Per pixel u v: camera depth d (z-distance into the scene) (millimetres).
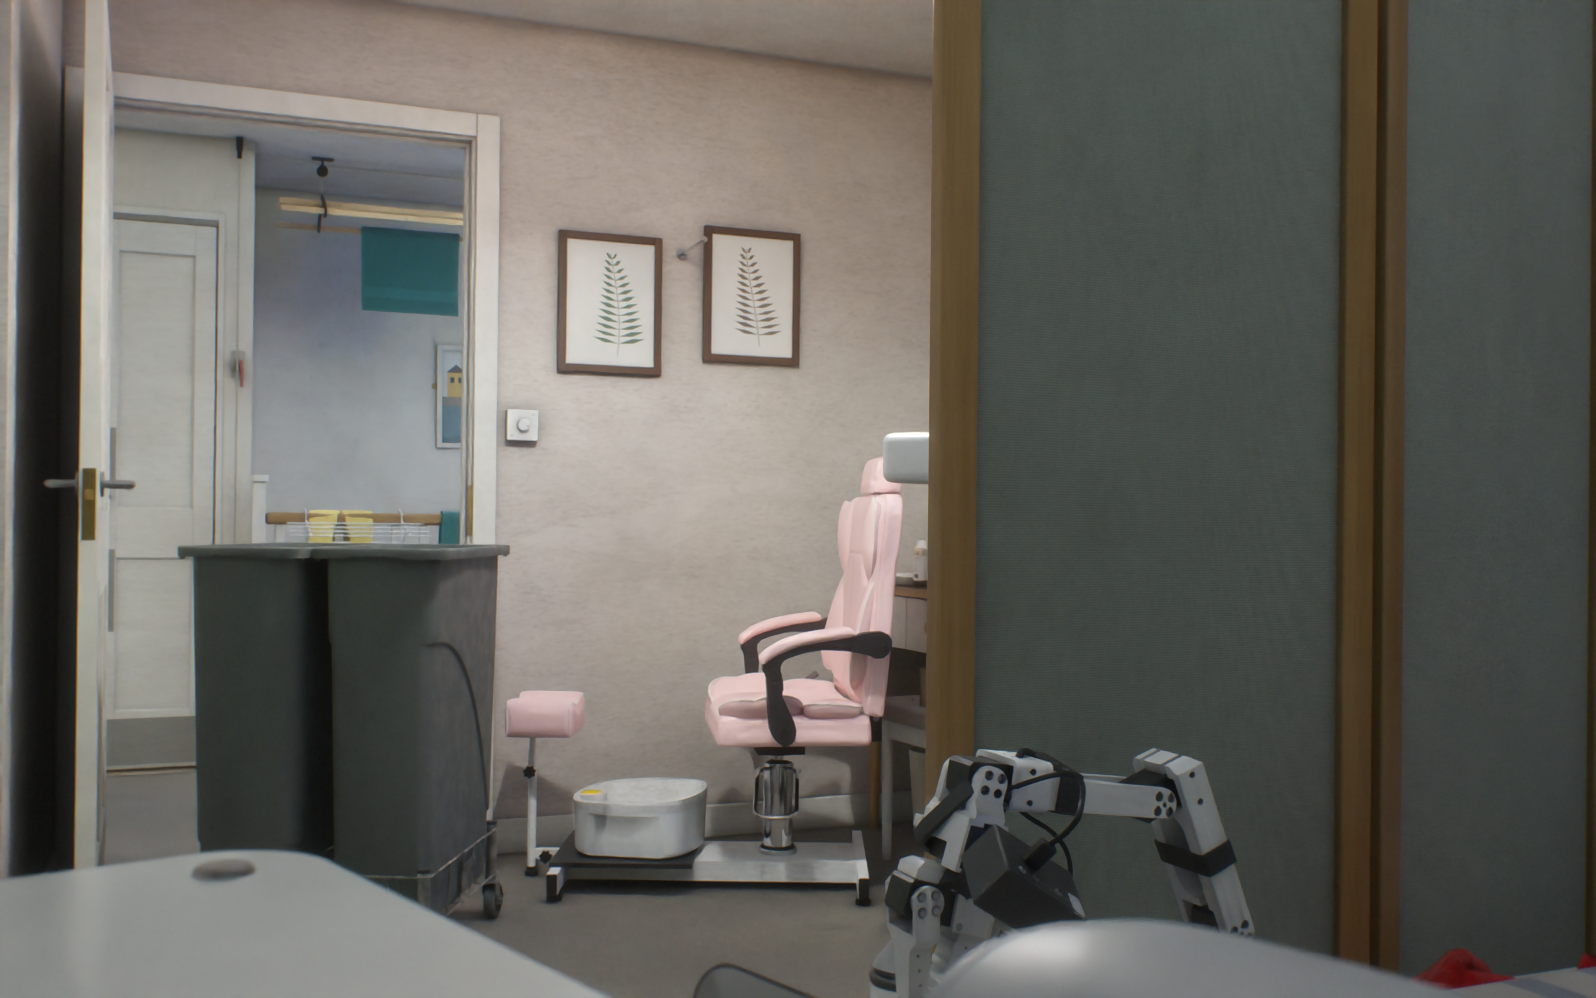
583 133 4064
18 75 2739
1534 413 1504
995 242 1174
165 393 5219
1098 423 1212
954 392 1149
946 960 934
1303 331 1296
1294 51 1291
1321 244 1303
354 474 6229
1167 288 1239
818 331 4340
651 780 3861
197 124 5094
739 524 4243
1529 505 1498
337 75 3810
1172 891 1241
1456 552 1414
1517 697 1485
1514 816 1482
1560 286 1536
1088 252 1208
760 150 4268
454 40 3927
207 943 235
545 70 4022
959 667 1151
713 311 4197
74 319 3558
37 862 3227
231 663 2892
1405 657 1360
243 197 5309
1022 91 1184
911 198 4459
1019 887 838
